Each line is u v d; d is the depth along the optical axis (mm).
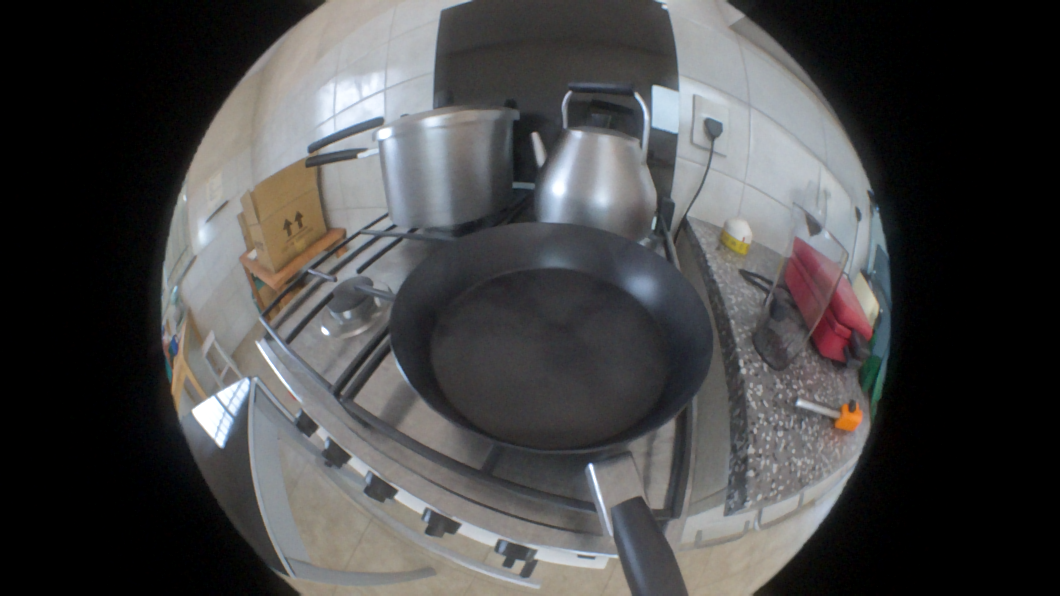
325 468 275
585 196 279
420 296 192
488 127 295
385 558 495
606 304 225
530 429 142
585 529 123
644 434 95
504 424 144
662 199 419
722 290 266
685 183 434
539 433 140
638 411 147
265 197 472
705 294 318
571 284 246
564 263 263
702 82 266
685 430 137
